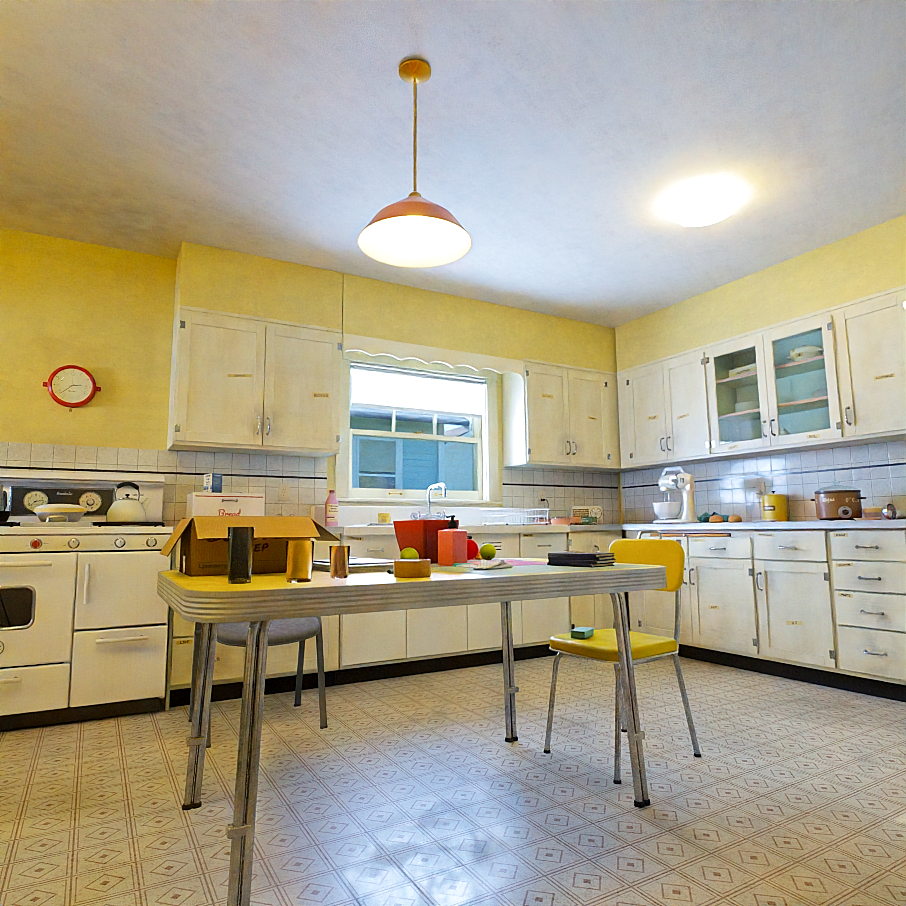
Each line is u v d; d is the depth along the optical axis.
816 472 4.056
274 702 3.230
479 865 1.641
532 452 4.751
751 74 2.344
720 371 4.544
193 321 3.626
